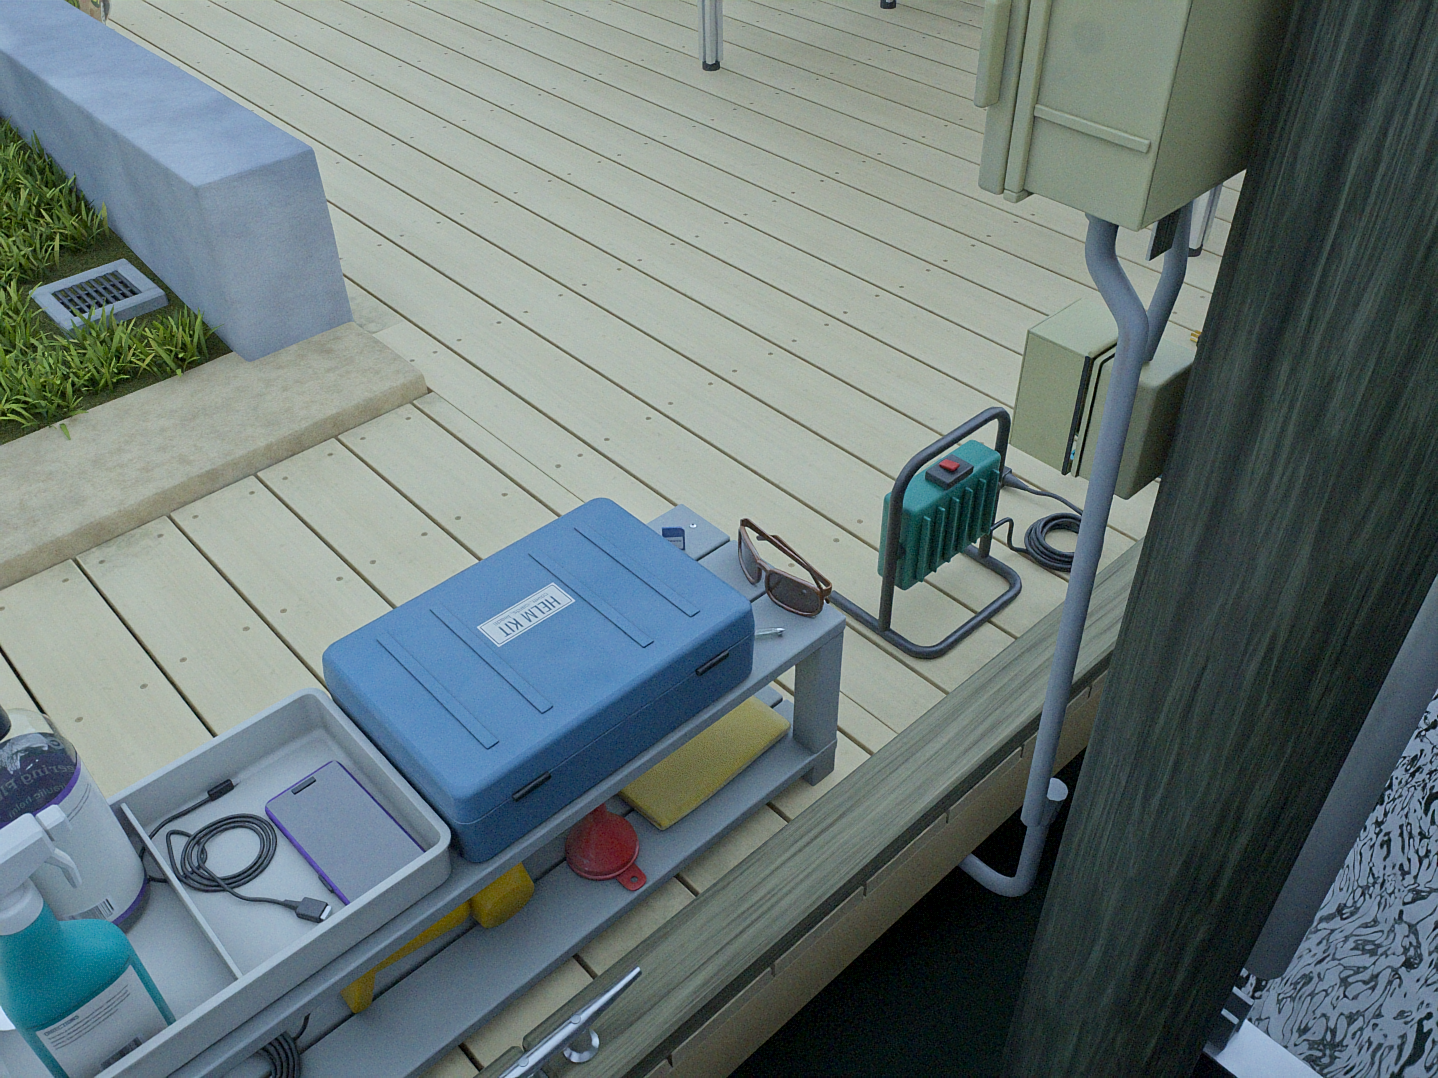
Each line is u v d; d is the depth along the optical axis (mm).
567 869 1237
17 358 1936
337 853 1016
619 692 1043
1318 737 1003
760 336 2112
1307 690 964
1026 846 1365
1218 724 1012
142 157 1914
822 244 2353
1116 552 1672
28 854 747
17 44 2266
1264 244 802
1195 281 2224
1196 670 997
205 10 3459
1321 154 740
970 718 1395
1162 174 789
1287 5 796
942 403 1946
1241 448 874
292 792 1063
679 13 3377
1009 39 799
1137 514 1732
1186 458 936
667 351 2074
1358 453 820
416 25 3336
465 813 973
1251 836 1087
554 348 2086
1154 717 1060
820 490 1784
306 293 2006
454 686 1049
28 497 1736
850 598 1612
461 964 1160
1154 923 1196
